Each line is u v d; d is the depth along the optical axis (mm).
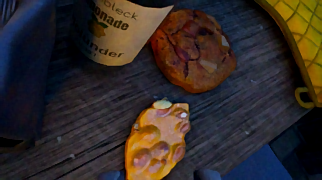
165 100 249
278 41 352
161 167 224
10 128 107
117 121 232
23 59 104
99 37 184
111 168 217
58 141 209
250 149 275
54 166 202
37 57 114
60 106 219
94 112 228
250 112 292
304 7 352
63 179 201
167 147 231
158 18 167
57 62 231
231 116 280
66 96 224
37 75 121
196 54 262
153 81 260
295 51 332
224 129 271
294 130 1486
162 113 244
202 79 258
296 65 348
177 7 306
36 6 97
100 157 217
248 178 306
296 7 345
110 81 243
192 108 266
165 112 245
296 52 331
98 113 229
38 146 203
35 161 198
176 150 233
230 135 271
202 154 252
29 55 108
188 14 279
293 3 346
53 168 201
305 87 318
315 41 335
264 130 290
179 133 242
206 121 267
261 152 326
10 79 94
